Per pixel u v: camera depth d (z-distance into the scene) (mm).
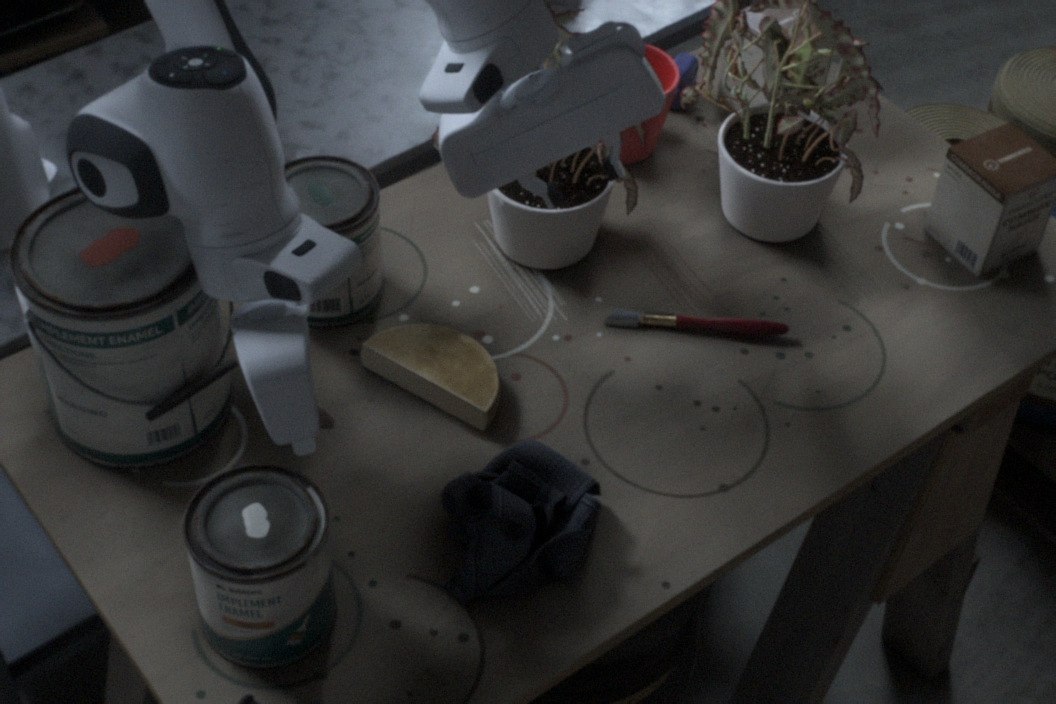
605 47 1312
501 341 1465
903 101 2958
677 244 1568
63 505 1311
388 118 1730
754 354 1469
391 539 1303
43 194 1598
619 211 1599
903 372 1461
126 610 1243
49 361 1266
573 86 1319
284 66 1786
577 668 1240
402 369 1400
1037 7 3196
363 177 1429
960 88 2995
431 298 1500
